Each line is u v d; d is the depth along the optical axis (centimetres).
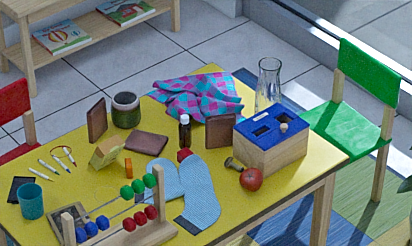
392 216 320.4
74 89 376.9
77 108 367.4
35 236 243.8
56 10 357.9
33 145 305.8
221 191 257.4
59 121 361.1
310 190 268.5
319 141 273.7
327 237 312.9
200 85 288.4
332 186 275.8
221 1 417.7
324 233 287.1
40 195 245.1
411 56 394.9
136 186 232.0
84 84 379.4
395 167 340.7
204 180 260.1
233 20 415.7
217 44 401.3
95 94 374.3
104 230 230.9
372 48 399.3
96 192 257.0
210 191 256.7
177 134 276.1
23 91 293.8
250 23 413.9
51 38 380.8
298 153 266.1
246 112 284.1
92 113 266.7
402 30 410.3
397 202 325.7
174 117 281.2
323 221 282.8
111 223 247.8
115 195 256.1
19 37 393.0
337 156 268.6
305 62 391.3
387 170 338.7
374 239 312.0
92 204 253.3
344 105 322.3
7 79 382.2
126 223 237.4
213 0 422.2
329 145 272.3
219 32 408.4
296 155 266.0
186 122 264.9
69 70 386.9
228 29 410.2
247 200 254.7
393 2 428.3
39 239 243.0
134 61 391.7
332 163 266.2
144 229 243.6
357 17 418.1
